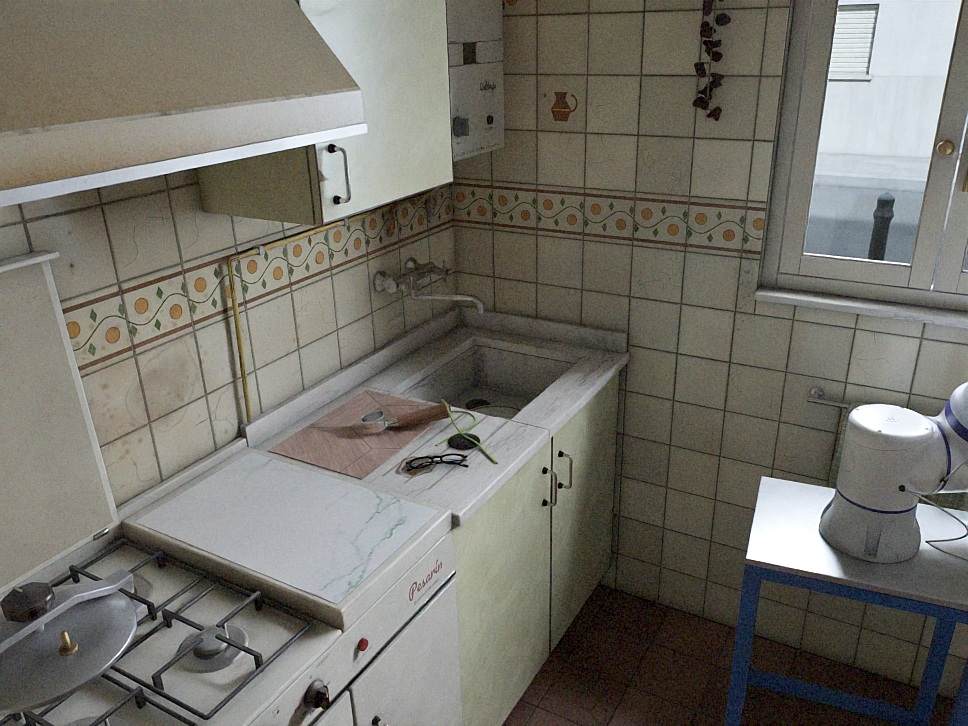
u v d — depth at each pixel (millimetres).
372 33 1536
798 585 1655
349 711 1398
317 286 2012
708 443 2346
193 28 1138
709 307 2195
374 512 1594
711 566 2495
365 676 1423
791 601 2397
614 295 2325
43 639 1007
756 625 2490
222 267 1733
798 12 1865
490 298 2548
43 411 1402
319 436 1924
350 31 1481
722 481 2368
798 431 2194
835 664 2384
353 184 1568
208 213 1673
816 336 2076
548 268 2402
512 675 2082
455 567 1685
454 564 1679
